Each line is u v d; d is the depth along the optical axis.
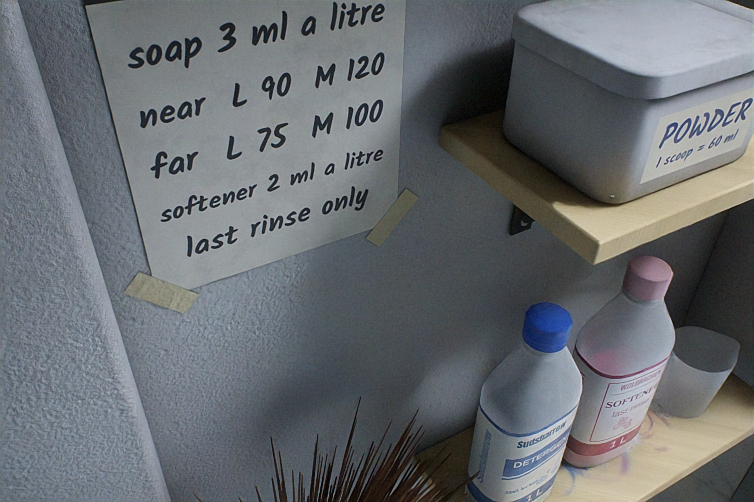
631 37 0.413
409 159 0.513
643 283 0.616
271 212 0.473
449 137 0.503
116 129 0.385
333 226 0.510
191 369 0.518
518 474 0.642
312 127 0.451
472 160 0.486
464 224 0.589
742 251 0.833
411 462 0.774
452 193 0.559
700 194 0.441
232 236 0.467
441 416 0.751
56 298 0.391
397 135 0.493
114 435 0.474
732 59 0.392
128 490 0.512
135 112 0.385
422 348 0.660
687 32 0.421
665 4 0.461
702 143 0.432
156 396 0.515
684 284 0.883
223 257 0.473
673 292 0.879
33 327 0.394
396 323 0.617
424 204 0.549
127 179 0.406
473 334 0.693
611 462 0.761
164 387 0.514
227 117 0.416
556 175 0.456
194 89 0.395
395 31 0.443
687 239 0.818
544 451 0.639
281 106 0.431
